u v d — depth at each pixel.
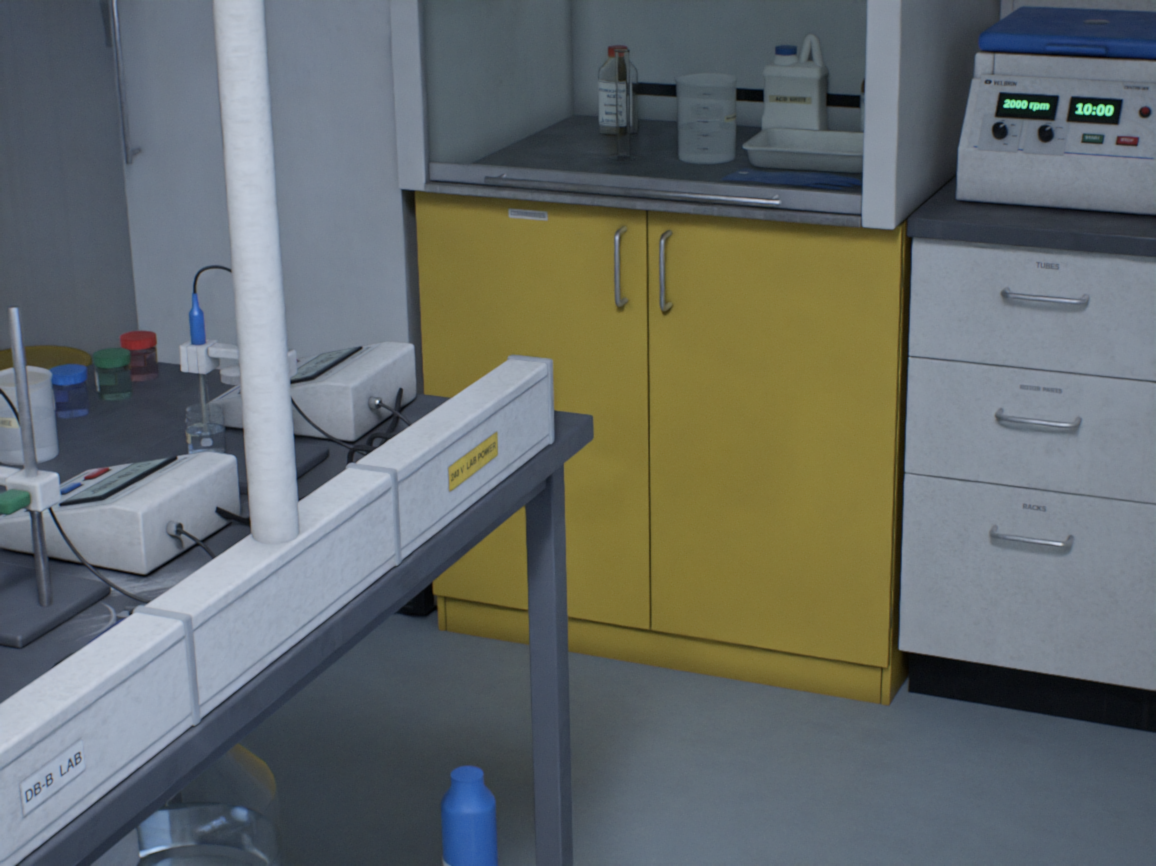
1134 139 3.421
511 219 3.771
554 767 2.692
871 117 3.394
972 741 3.670
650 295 3.710
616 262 3.671
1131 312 3.401
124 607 2.066
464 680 3.928
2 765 1.585
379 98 3.815
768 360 3.661
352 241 3.931
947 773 3.566
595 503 3.885
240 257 1.861
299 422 2.502
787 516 3.740
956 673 3.800
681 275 3.675
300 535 1.965
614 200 3.612
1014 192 3.507
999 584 3.637
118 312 5.011
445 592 4.078
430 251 3.856
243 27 1.793
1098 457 3.497
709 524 3.806
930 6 3.489
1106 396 3.460
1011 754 3.624
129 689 1.729
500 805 3.493
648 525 3.857
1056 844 3.346
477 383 2.375
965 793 3.502
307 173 3.924
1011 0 3.968
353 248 3.935
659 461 3.806
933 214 3.482
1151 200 3.423
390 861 3.334
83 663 1.717
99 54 4.805
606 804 3.489
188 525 2.181
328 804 3.506
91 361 4.948
